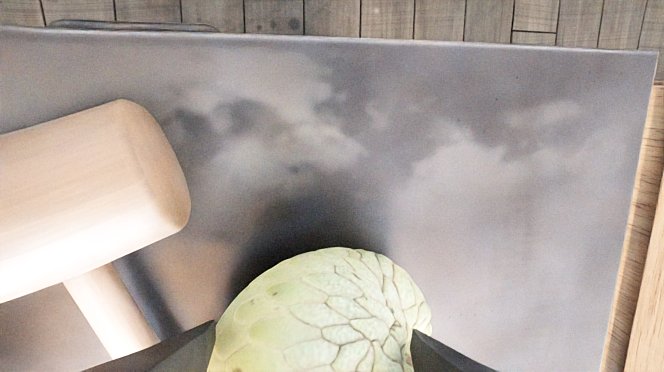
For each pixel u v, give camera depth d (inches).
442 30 44.70
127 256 8.50
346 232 9.40
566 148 10.11
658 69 51.58
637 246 14.64
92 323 7.28
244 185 8.67
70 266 6.38
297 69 8.35
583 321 11.54
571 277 11.08
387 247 9.71
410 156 9.30
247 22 40.45
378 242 9.63
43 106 7.55
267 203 8.86
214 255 8.88
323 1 41.49
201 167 8.40
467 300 10.54
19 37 7.24
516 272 10.65
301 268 7.34
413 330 7.02
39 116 7.57
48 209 5.80
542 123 9.81
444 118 9.26
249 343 6.54
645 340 13.59
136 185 6.02
